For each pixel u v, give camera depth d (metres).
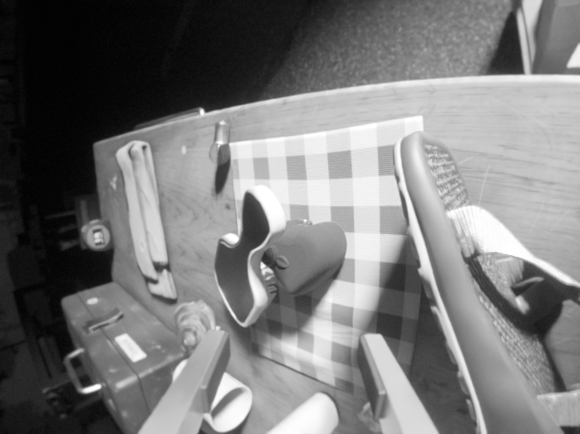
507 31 0.632
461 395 0.201
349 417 0.281
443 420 0.213
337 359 0.269
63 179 4.486
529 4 0.484
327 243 0.218
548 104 0.135
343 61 0.971
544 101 0.136
